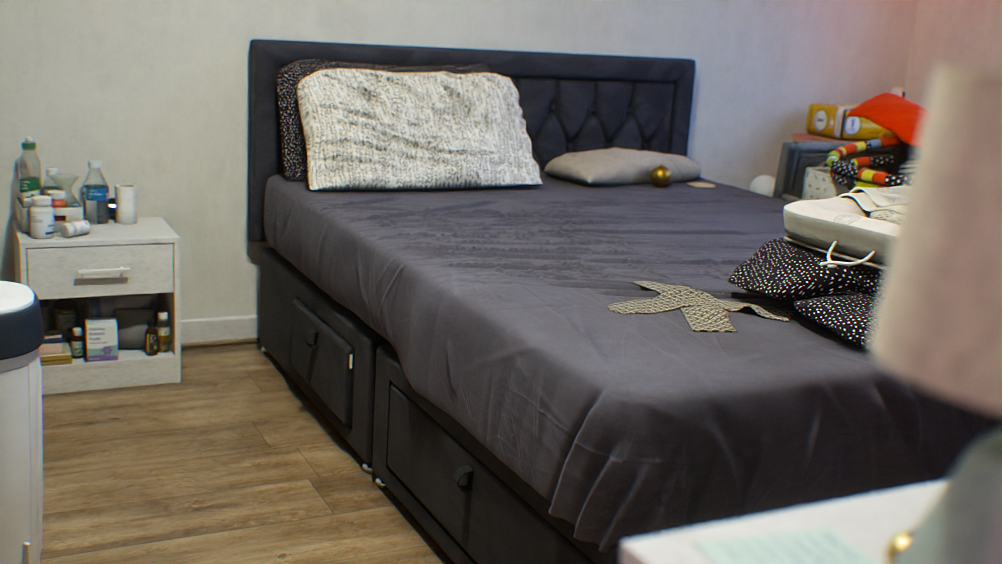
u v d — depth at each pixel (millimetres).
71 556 2086
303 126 3066
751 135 4155
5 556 1846
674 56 3916
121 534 2183
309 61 3213
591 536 1610
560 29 3688
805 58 4183
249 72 3260
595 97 3739
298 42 3247
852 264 1853
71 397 2889
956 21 4207
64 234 2857
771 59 4112
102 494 2349
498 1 3563
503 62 3526
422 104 3138
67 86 3046
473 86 3241
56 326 3072
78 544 2133
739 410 1608
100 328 2926
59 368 2897
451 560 2165
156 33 3117
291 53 3214
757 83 4109
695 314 1950
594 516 1595
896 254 492
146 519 2251
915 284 469
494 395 1875
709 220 2918
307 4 3289
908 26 4378
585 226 2756
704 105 4025
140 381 3003
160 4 3103
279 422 2811
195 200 3279
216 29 3188
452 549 2101
